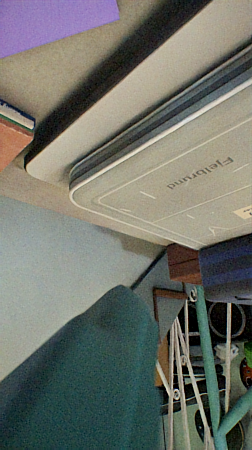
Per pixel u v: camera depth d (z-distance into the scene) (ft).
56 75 1.089
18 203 2.796
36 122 1.310
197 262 2.773
